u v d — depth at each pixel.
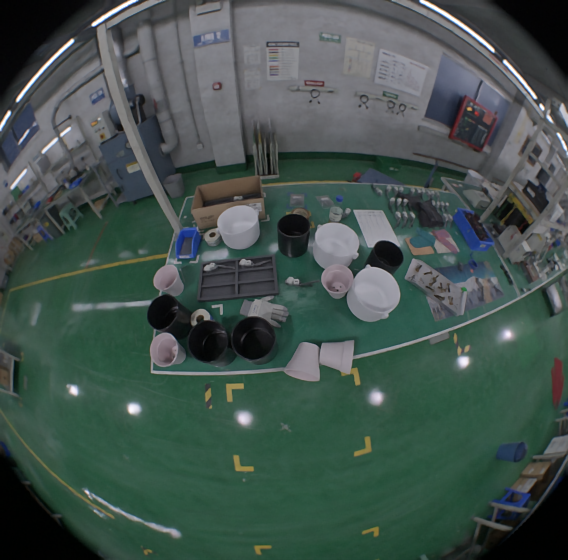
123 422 1.053
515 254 0.949
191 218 1.130
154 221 2.261
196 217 0.995
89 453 0.743
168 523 0.557
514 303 1.664
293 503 0.848
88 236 2.190
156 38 0.866
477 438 0.933
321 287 0.898
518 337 1.410
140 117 1.579
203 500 0.798
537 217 0.635
